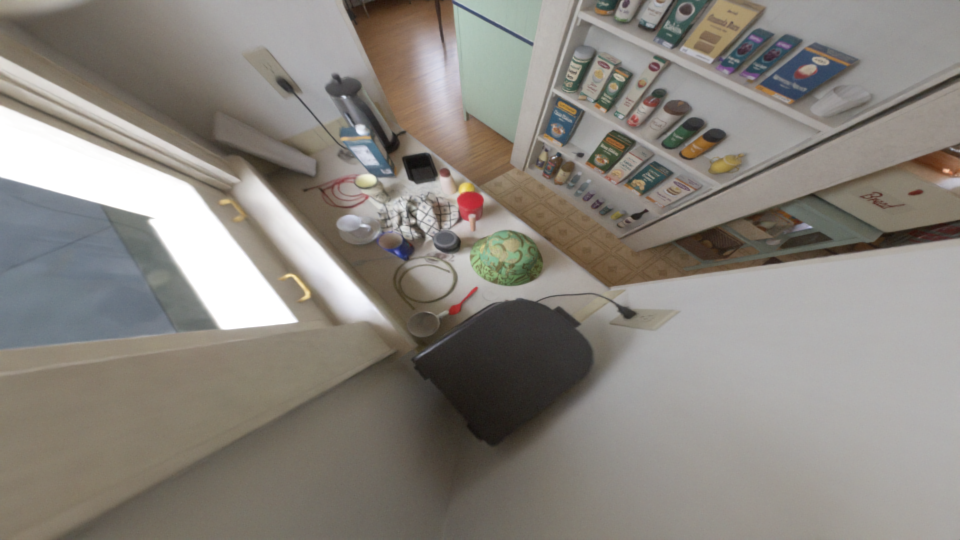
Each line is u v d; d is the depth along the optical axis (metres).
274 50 0.534
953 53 0.516
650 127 0.984
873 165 0.638
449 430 0.351
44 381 0.104
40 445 0.091
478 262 0.615
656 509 0.134
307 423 0.194
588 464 0.186
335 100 0.601
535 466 0.216
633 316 0.379
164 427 0.120
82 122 0.316
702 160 0.991
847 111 0.667
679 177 1.100
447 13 2.661
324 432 0.199
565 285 0.636
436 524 0.208
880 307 0.165
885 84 0.598
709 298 0.306
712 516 0.118
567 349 0.277
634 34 0.794
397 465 0.228
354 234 0.633
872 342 0.148
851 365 0.143
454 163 1.913
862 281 0.194
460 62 1.580
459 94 2.197
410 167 0.774
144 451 0.109
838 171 0.691
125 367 0.127
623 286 0.590
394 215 0.660
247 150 0.604
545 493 0.185
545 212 1.752
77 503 0.087
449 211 0.708
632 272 1.589
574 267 0.654
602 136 1.268
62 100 0.298
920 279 0.167
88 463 0.096
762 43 0.637
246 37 0.495
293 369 0.209
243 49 0.507
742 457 0.133
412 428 0.290
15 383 0.098
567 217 1.737
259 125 0.644
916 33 0.527
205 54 0.485
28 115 0.274
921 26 0.518
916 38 0.531
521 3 1.041
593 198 1.693
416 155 0.749
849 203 0.834
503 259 0.508
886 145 0.600
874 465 0.103
